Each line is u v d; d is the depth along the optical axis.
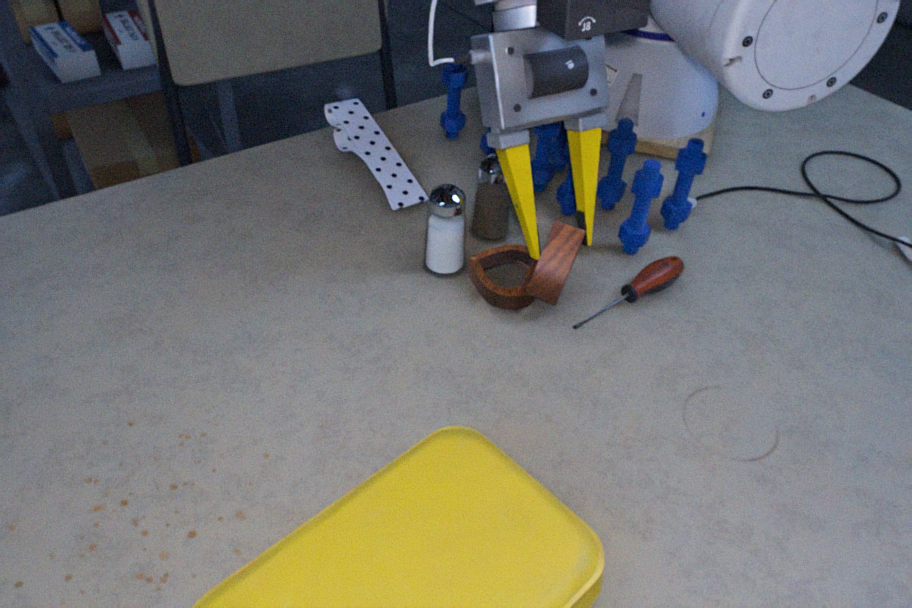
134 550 0.463
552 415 0.562
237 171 0.798
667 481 0.522
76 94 1.484
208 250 0.693
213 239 0.706
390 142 0.860
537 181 0.779
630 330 0.638
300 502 0.495
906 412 0.582
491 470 0.433
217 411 0.549
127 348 0.593
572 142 0.638
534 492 0.423
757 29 0.591
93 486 0.496
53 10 1.635
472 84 2.661
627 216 0.769
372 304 0.647
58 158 1.534
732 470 0.531
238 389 0.566
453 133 0.865
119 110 1.945
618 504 0.505
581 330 0.635
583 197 0.646
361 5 1.189
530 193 0.624
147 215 0.730
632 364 0.607
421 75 2.697
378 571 0.382
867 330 0.653
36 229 0.704
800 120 0.953
